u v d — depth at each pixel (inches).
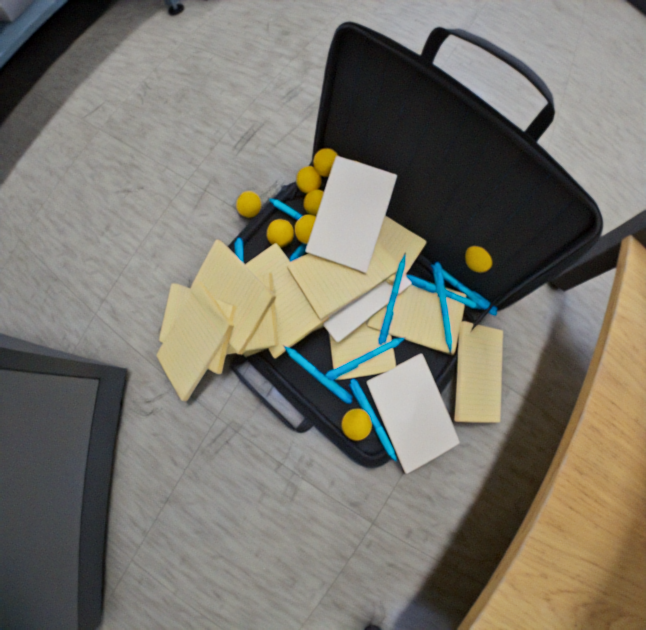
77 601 15.13
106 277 23.25
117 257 23.56
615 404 12.43
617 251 15.68
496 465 20.16
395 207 21.58
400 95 15.52
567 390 21.02
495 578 11.53
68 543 15.00
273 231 21.39
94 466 17.89
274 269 21.15
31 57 29.76
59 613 13.30
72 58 28.96
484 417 19.94
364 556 19.17
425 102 14.86
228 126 25.77
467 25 28.64
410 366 20.43
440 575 18.72
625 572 10.64
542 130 11.74
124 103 26.84
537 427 20.58
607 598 10.43
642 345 12.94
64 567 14.40
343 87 17.49
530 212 14.79
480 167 15.25
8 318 22.74
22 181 25.52
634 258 13.89
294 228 23.25
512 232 16.36
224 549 19.35
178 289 21.41
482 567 18.70
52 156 25.93
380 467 20.37
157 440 20.84
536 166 13.03
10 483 11.20
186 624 18.11
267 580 18.90
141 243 23.74
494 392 20.58
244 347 18.98
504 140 13.36
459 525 19.41
